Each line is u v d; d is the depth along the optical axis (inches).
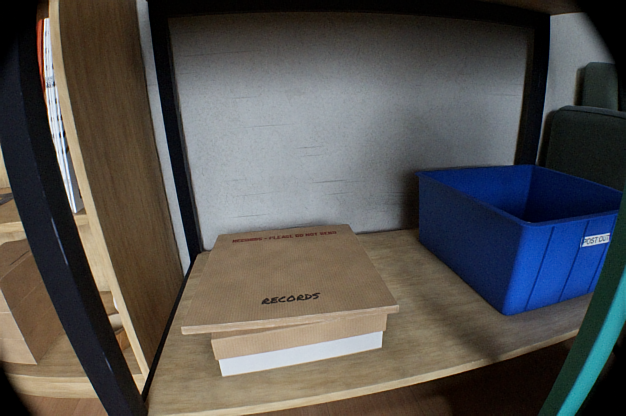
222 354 16.87
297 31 29.58
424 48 32.07
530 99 34.40
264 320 17.05
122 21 22.84
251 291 19.74
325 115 32.94
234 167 33.27
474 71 33.82
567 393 10.95
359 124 33.89
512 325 20.16
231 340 16.65
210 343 20.32
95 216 18.15
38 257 10.14
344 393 16.50
